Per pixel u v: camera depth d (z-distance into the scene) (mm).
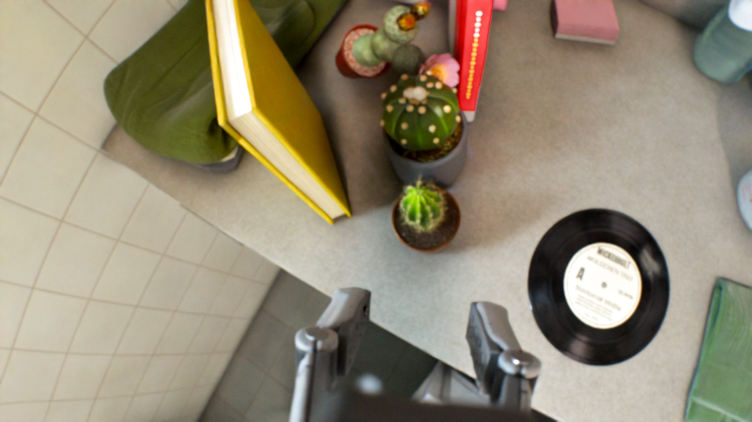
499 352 99
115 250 731
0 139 427
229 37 266
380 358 1255
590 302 358
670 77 397
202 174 527
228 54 260
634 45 422
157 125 484
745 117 353
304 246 456
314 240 455
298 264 451
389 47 394
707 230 338
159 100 511
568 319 359
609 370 333
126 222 732
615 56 426
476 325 120
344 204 428
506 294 384
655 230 358
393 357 1246
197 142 437
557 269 376
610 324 345
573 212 389
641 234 361
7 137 437
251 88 238
